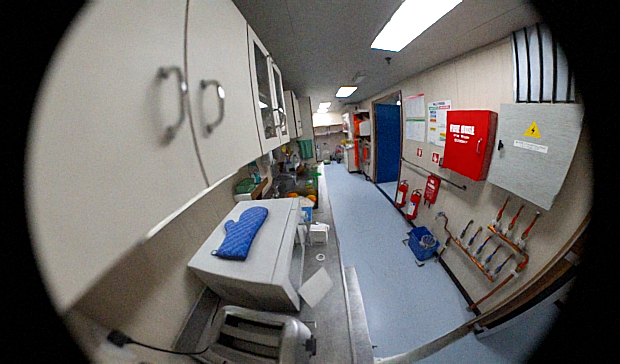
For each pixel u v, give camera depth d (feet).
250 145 1.298
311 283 1.364
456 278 2.320
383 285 3.412
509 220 1.064
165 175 0.399
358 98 9.402
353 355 0.633
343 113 14.045
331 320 1.067
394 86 5.347
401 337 1.701
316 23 1.610
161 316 0.491
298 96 7.733
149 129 0.304
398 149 9.581
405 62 2.868
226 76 0.806
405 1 0.755
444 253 3.185
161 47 0.236
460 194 2.733
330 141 18.789
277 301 1.048
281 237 1.400
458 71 1.791
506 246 1.017
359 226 6.541
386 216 6.824
